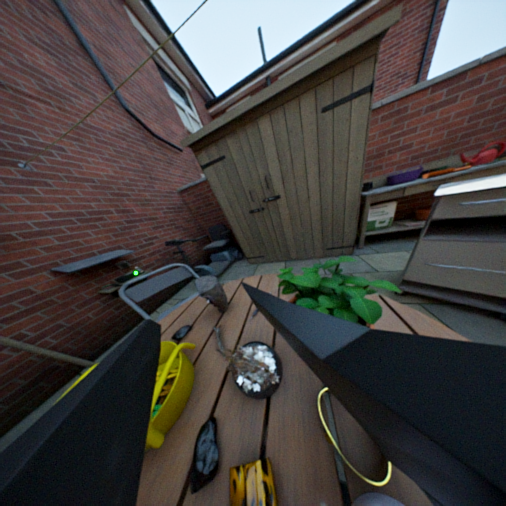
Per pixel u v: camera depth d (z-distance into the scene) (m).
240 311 0.351
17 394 0.759
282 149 1.103
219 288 0.305
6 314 0.770
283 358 0.220
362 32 0.677
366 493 0.108
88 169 1.205
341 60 0.780
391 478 0.113
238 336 0.282
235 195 1.443
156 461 0.152
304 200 1.324
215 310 0.381
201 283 0.321
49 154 1.015
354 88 0.832
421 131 1.236
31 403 0.790
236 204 1.508
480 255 0.553
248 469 0.116
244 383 0.183
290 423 0.154
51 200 0.986
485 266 0.562
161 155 1.976
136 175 1.589
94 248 1.151
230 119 1.000
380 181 1.515
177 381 0.180
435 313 0.746
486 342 0.583
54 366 0.880
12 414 0.738
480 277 0.592
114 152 1.419
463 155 1.160
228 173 1.314
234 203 1.505
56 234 0.980
